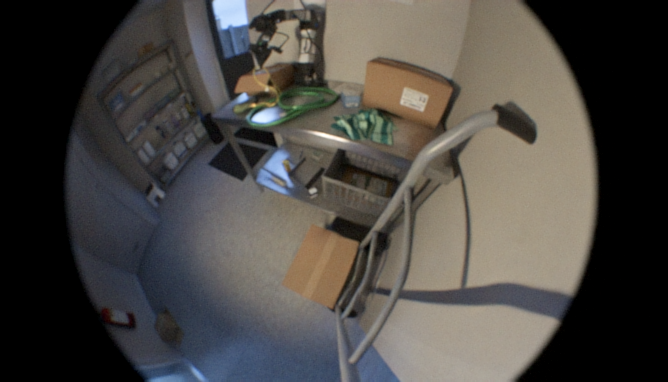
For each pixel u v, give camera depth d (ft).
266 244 3.581
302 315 2.614
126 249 1.723
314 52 2.349
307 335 2.320
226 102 5.304
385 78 1.513
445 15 0.824
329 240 2.690
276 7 1.508
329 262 2.462
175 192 4.457
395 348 0.921
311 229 2.818
